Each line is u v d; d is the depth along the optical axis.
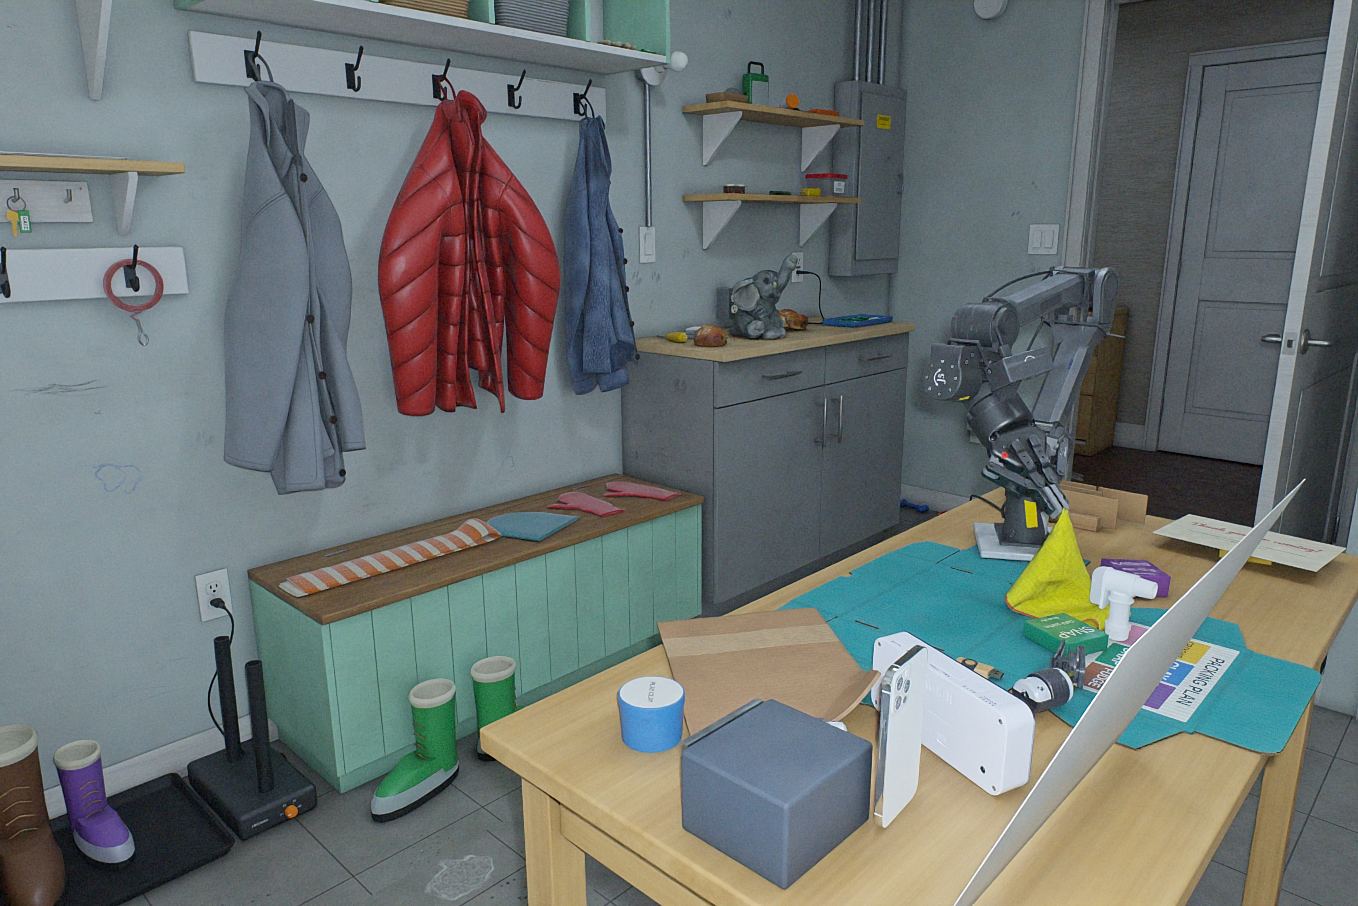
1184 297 4.905
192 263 1.978
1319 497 2.801
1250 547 0.701
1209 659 1.043
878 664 0.926
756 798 0.688
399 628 2.058
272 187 1.950
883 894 0.683
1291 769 1.433
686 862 0.722
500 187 2.298
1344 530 3.031
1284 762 1.438
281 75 2.032
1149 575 1.218
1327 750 2.209
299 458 2.012
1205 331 4.867
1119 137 4.987
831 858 0.722
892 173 3.720
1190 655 1.053
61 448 1.856
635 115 2.824
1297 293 2.241
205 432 2.054
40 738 1.914
